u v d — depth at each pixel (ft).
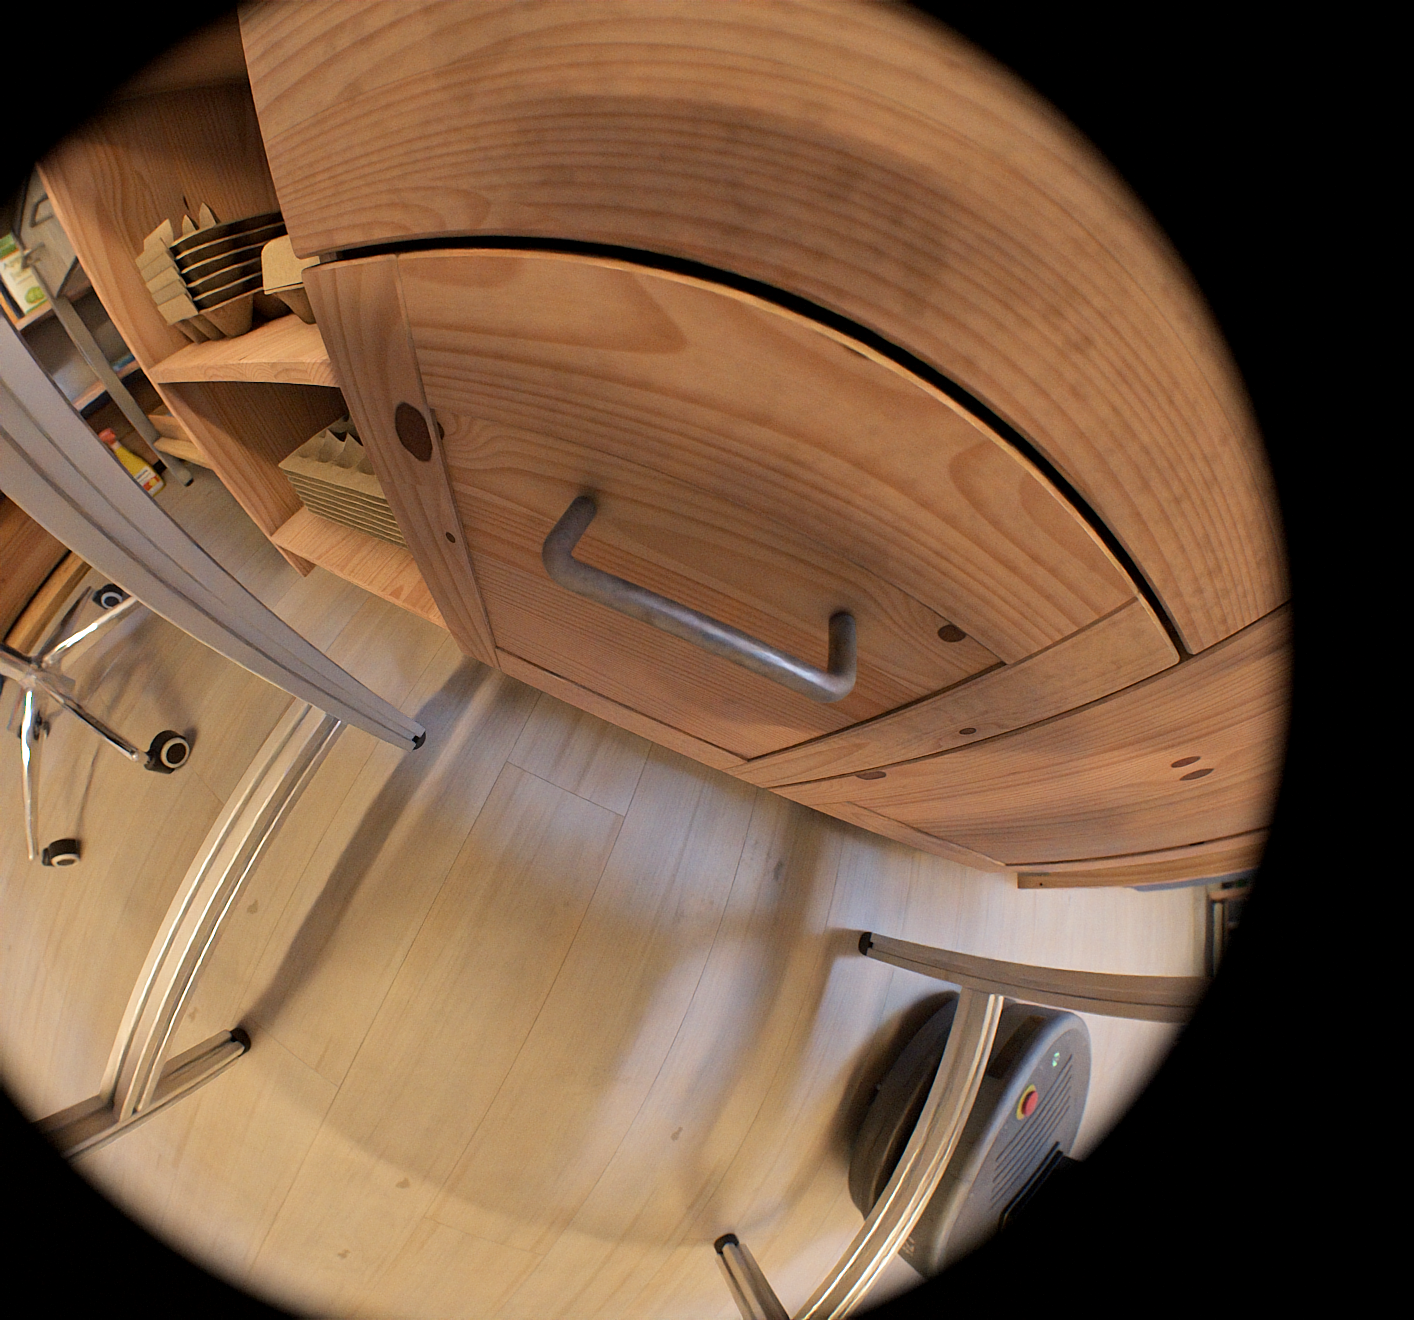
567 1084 0.849
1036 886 1.048
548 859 1.294
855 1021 0.942
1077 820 0.414
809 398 0.234
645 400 0.305
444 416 0.433
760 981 1.076
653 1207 0.517
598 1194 0.564
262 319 0.716
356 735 1.443
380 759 1.408
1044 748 0.345
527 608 0.820
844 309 0.165
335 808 1.281
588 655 0.892
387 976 0.993
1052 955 0.879
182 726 1.311
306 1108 0.615
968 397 0.580
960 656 0.356
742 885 1.281
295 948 0.972
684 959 1.128
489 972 1.058
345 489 1.200
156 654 1.465
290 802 0.756
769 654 0.358
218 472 1.074
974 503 0.212
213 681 1.455
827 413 0.236
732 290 0.194
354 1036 0.841
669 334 0.242
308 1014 0.845
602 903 1.226
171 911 0.481
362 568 1.421
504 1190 0.553
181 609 0.368
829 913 1.214
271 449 1.269
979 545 0.235
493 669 1.666
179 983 0.413
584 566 0.391
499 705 1.585
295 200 0.175
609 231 0.183
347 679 0.834
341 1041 0.818
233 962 0.869
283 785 0.715
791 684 0.361
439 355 0.336
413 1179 0.528
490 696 1.601
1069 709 0.269
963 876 1.259
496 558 0.695
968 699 0.385
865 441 0.236
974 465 0.190
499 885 1.227
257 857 0.671
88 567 1.666
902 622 0.376
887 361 0.178
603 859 1.311
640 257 1.059
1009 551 0.216
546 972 1.079
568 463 0.429
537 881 1.249
